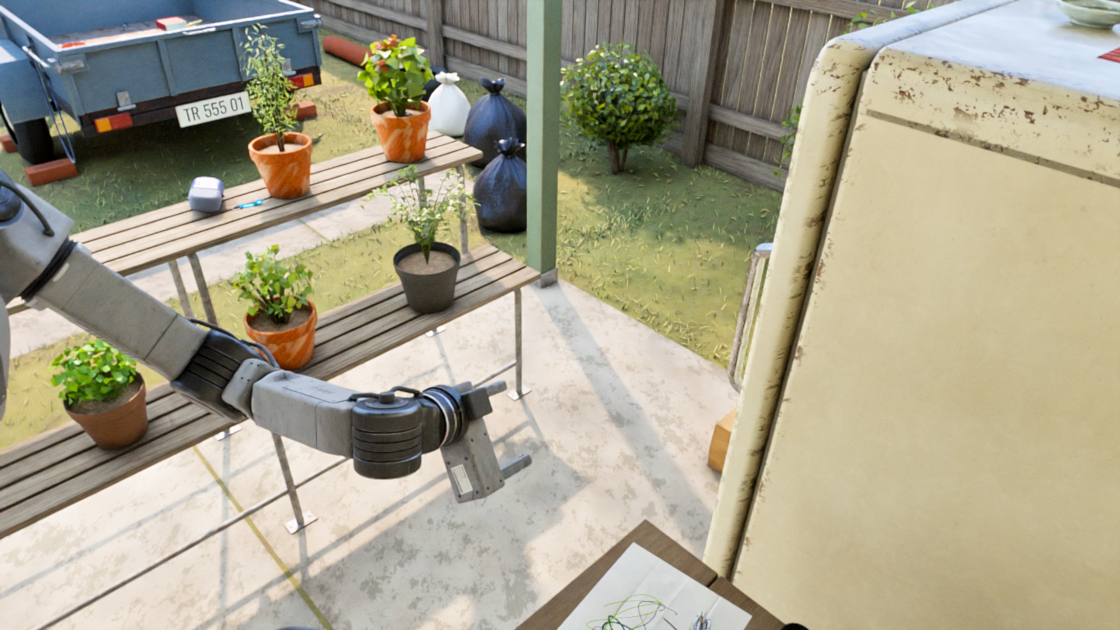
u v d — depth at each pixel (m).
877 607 1.029
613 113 3.619
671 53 4.070
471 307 2.072
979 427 0.811
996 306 0.746
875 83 0.750
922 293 0.801
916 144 0.743
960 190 0.729
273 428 0.796
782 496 1.085
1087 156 0.635
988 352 0.771
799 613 1.158
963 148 0.711
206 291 1.765
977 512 0.853
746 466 1.120
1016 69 0.689
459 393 0.801
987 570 0.873
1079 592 0.795
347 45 5.776
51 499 1.444
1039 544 0.810
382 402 0.707
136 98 3.392
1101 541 0.756
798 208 0.876
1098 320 0.679
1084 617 0.801
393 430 0.687
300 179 1.886
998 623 0.889
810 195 0.858
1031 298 0.717
